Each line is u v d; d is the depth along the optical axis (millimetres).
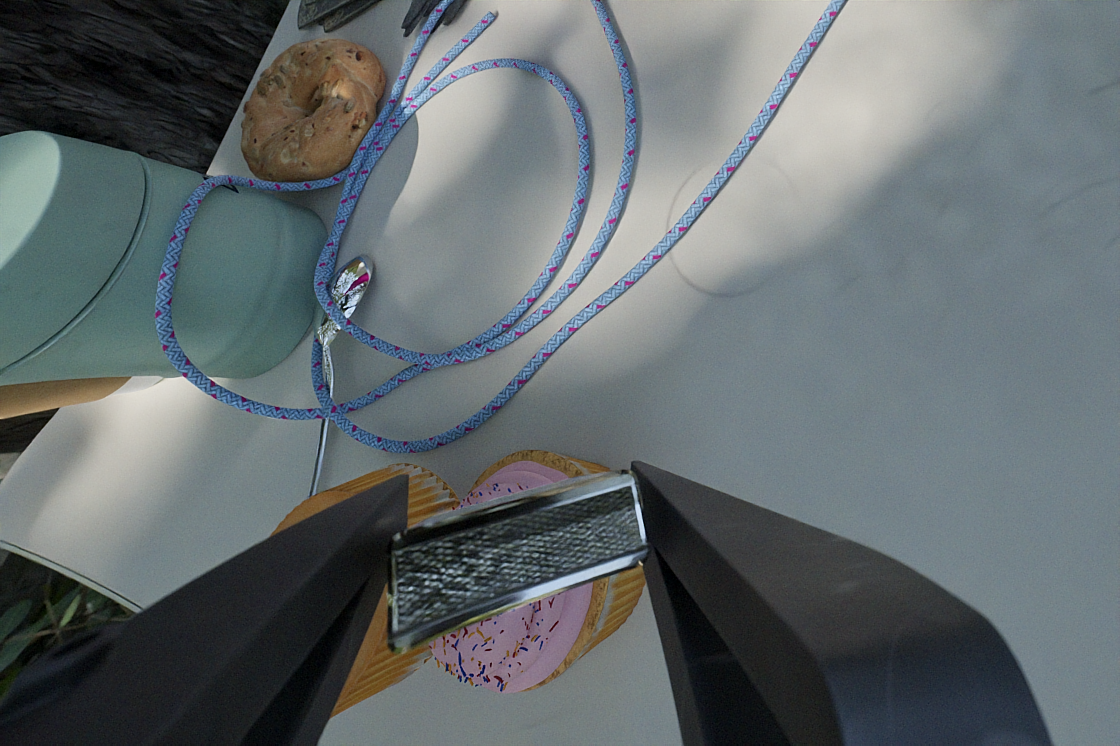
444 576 96
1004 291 207
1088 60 222
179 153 684
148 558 324
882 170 239
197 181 311
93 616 1299
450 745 231
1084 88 219
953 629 67
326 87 369
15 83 611
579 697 217
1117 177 205
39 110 612
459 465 270
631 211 279
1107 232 201
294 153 352
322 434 299
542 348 267
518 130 326
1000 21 240
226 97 751
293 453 311
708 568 89
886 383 212
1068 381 191
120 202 275
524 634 182
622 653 216
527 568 99
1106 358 189
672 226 268
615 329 262
